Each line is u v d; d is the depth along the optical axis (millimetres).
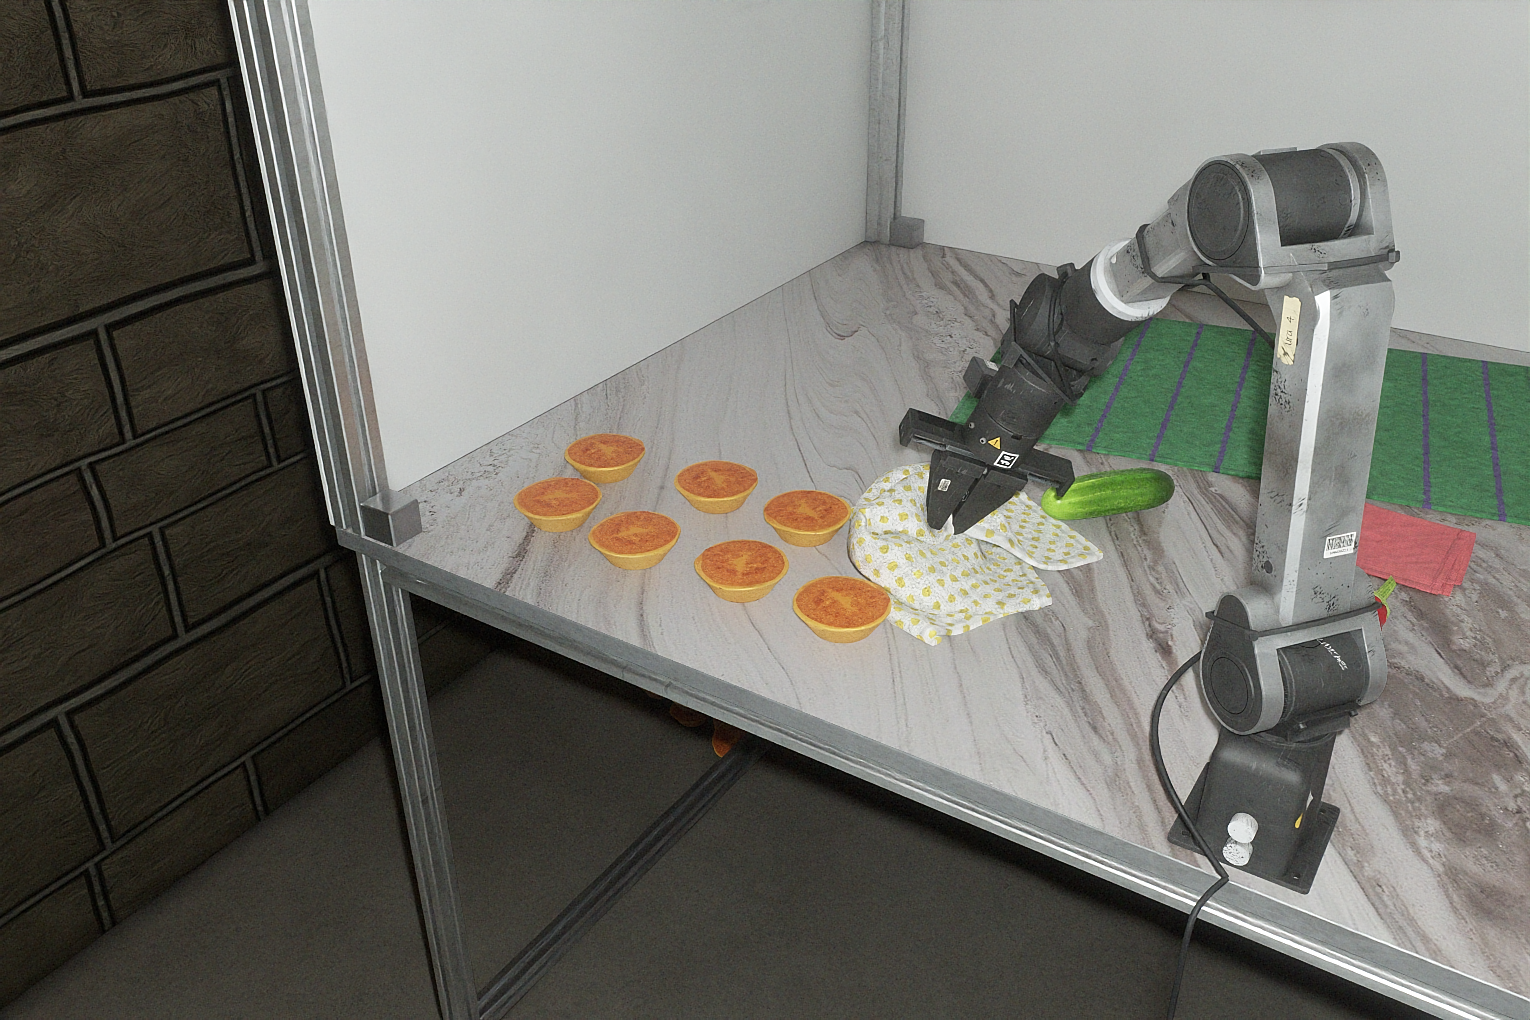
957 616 1083
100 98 1649
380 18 1126
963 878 2077
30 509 1709
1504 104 1481
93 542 1799
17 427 1666
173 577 1925
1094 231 1810
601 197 1434
